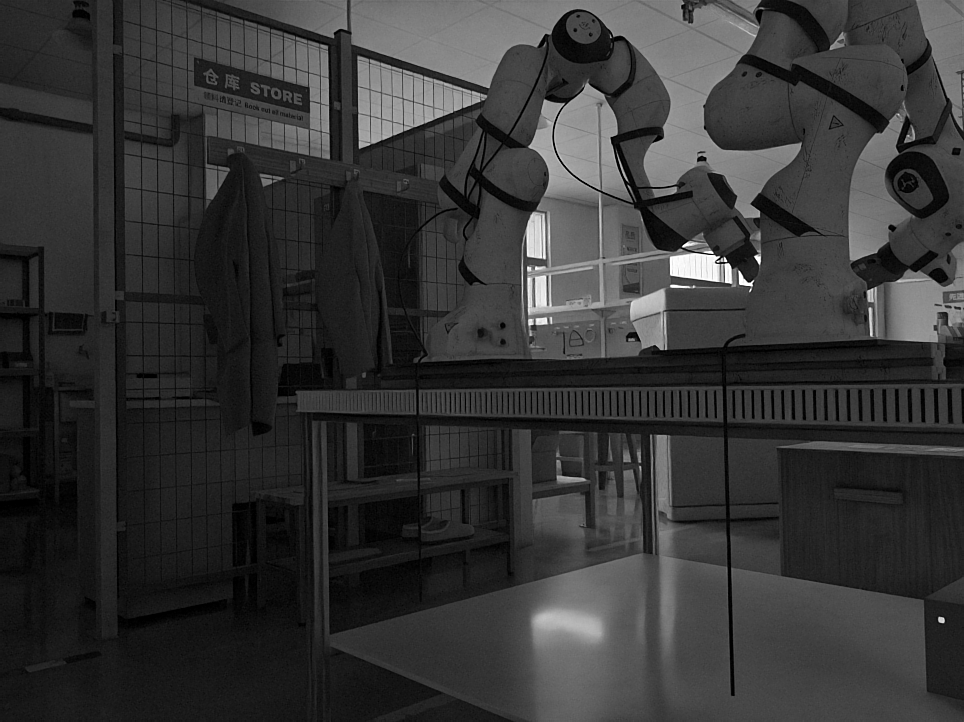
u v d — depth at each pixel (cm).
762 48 109.2
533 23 510.7
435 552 307.0
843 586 235.4
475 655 166.6
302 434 321.1
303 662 232.4
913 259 137.6
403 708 197.9
